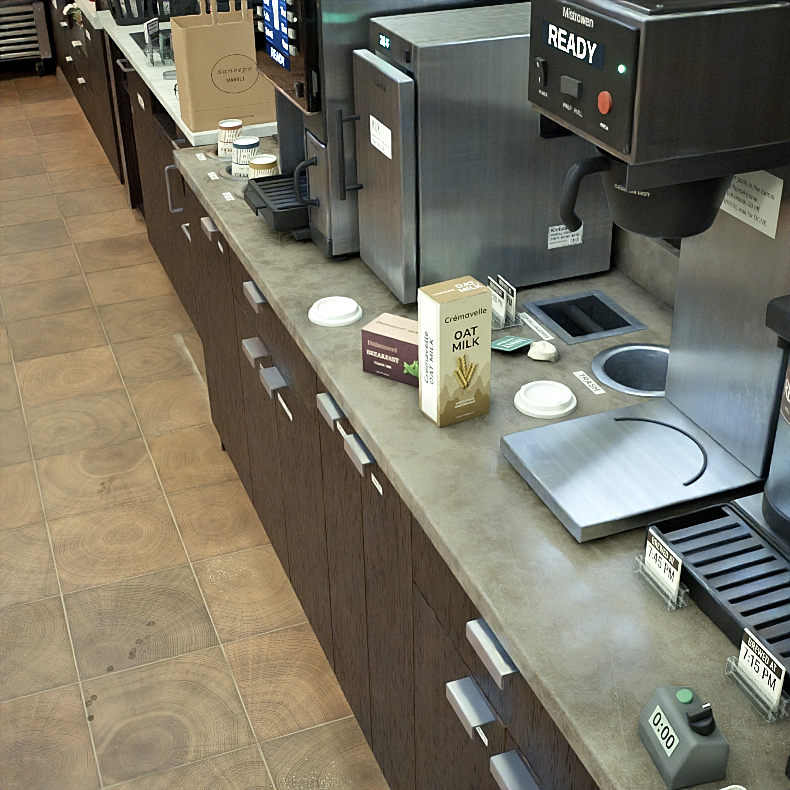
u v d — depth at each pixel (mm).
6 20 6767
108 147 5229
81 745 2373
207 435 3412
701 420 1628
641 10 1158
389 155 1948
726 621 1304
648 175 1247
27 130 6091
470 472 1617
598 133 1254
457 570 1459
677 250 2026
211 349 3044
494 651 1377
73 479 3225
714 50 1187
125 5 4086
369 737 2204
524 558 1448
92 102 5503
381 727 2096
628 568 1426
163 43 3727
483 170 1972
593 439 1617
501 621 1350
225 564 2884
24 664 2585
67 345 3932
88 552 2936
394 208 1979
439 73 1860
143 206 4734
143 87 3816
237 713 2445
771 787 1127
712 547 1452
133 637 2657
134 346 3915
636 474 1540
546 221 2067
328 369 1883
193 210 2884
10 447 3376
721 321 1534
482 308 1657
